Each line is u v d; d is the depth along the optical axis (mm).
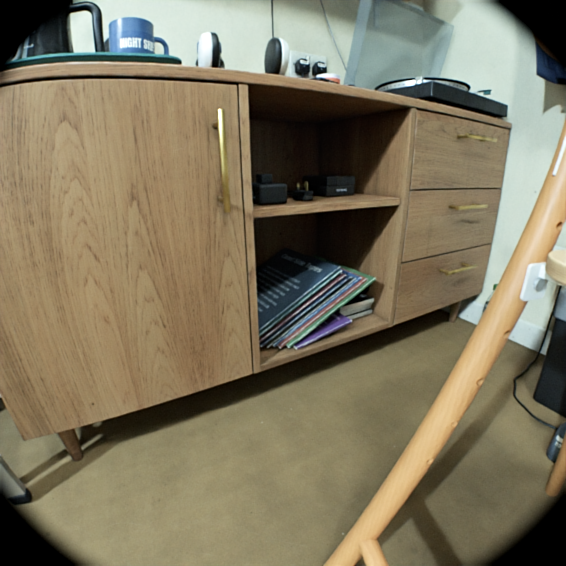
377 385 892
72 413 547
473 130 857
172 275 565
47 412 522
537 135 894
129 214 498
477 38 968
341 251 1070
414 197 814
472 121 843
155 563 447
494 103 883
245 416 787
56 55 390
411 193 804
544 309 982
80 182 448
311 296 822
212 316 631
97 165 453
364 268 983
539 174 919
